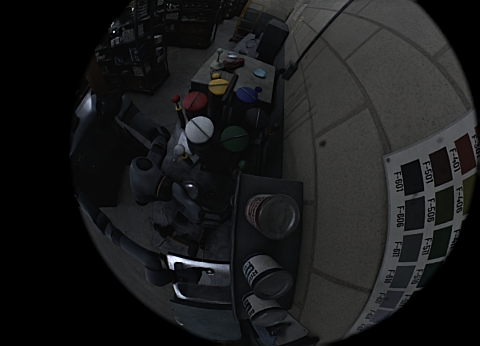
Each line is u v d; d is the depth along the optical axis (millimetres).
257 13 2162
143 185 144
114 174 574
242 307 118
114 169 581
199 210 204
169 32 1294
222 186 683
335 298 96
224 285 499
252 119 405
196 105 327
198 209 203
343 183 234
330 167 283
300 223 304
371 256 108
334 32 327
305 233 285
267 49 1343
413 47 67
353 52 245
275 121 737
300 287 194
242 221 244
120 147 340
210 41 2153
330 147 298
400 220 93
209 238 521
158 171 186
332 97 321
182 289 252
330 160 288
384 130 167
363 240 141
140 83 955
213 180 670
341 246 176
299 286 199
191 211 195
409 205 89
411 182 97
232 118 545
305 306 128
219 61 539
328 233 221
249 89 450
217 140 520
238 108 467
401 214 96
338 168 259
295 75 617
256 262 180
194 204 204
